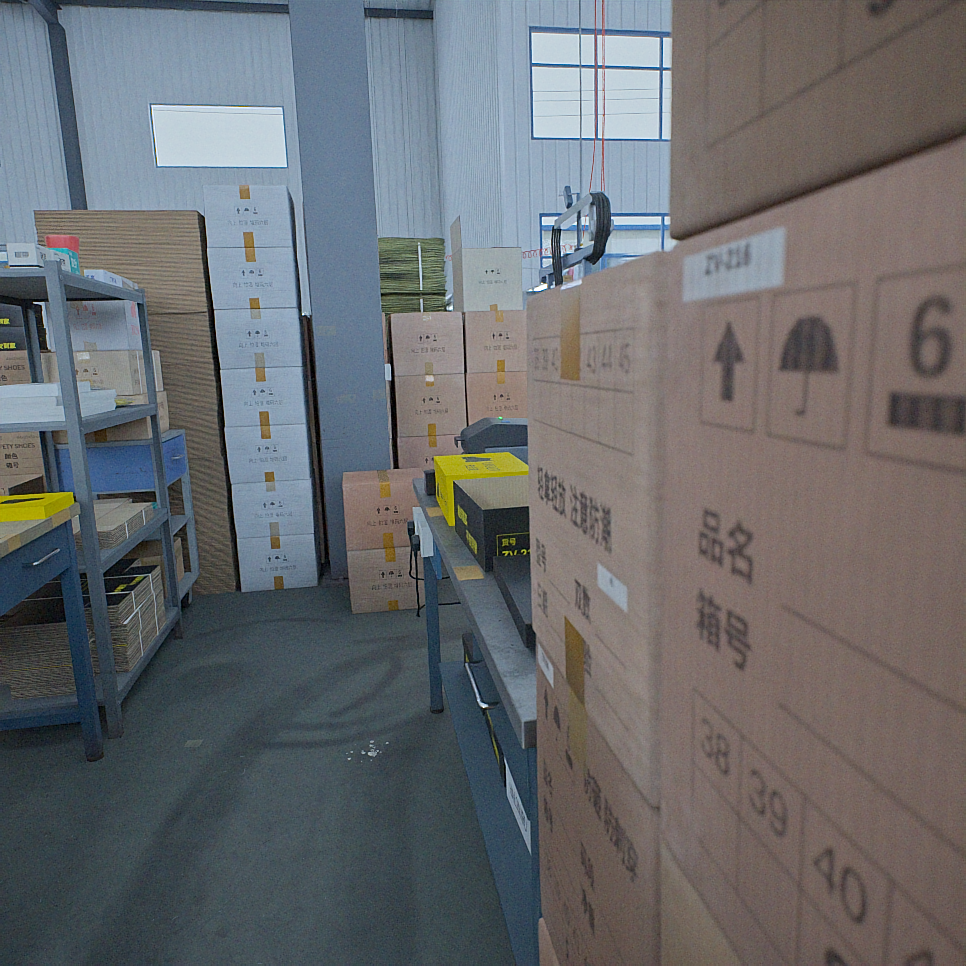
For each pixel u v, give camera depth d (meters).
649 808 0.422
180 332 3.516
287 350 3.590
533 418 0.621
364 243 3.566
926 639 0.191
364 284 3.599
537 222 10.511
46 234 3.341
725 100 0.274
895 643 0.202
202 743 2.276
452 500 1.652
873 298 0.203
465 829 1.820
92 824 1.892
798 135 0.232
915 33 0.183
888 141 0.195
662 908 0.394
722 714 0.307
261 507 3.694
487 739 1.903
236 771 2.114
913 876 0.202
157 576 2.877
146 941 1.502
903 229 0.191
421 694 2.554
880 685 0.210
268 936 1.504
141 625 2.631
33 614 2.375
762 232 0.257
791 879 0.263
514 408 4.324
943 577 0.184
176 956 1.461
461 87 13.563
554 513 0.569
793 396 0.243
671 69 0.317
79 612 2.116
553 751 0.636
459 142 14.285
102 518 2.603
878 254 0.200
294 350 3.596
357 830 1.831
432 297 5.193
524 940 1.248
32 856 1.776
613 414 0.419
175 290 3.471
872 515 0.208
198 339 3.535
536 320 0.592
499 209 10.921
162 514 2.979
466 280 4.184
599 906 0.524
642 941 0.438
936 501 0.185
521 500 1.631
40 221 3.328
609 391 0.424
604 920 0.514
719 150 0.281
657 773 0.406
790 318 0.243
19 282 2.292
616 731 0.457
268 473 3.675
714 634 0.310
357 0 3.376
